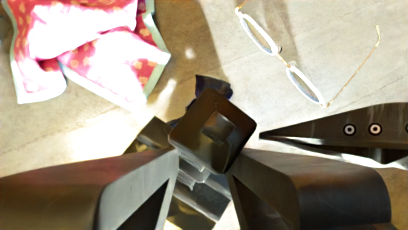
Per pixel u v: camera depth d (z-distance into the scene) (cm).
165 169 9.9
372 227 5.9
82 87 29.8
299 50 35.5
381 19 38.4
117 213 5.7
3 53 28.4
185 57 32.3
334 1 37.0
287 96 34.7
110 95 30.1
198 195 17.9
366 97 37.0
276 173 6.6
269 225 9.5
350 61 36.9
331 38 36.6
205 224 18.2
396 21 38.9
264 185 7.5
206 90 9.2
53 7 25.8
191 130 8.8
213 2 33.5
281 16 35.3
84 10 26.3
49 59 28.0
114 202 5.5
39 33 26.1
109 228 5.3
